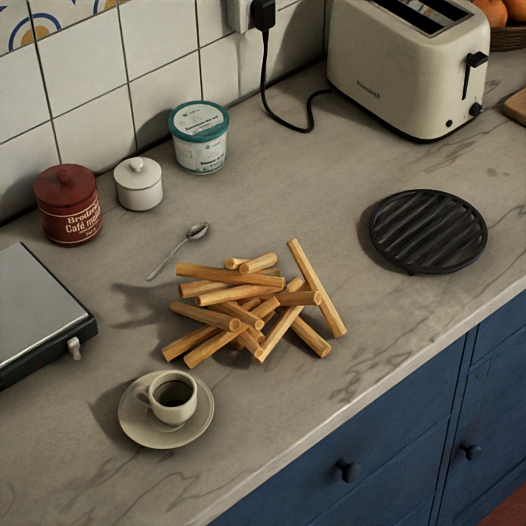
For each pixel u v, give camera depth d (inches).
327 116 70.01
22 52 57.04
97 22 59.30
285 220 63.00
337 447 57.97
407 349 55.91
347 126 69.24
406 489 69.76
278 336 54.98
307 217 63.16
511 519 88.10
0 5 54.34
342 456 59.18
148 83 64.76
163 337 56.67
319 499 60.52
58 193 59.30
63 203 58.89
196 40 65.40
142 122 66.37
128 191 62.45
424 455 68.33
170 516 49.05
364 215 63.23
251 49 69.36
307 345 56.18
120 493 49.94
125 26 60.90
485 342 64.06
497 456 80.43
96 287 59.31
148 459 51.25
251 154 67.34
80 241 61.22
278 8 68.85
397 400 59.93
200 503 49.51
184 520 48.89
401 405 60.77
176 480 50.40
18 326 54.77
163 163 66.81
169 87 66.19
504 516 88.30
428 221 62.81
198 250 61.29
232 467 50.88
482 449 76.88
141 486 50.19
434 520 77.94
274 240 61.81
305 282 56.68
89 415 53.13
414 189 63.78
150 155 67.37
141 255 61.06
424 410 63.71
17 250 58.70
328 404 53.44
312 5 70.97
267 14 64.84
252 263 55.43
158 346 56.24
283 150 67.59
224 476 50.53
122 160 67.65
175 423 51.41
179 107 65.48
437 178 65.52
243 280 55.59
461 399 66.99
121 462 51.15
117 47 61.37
